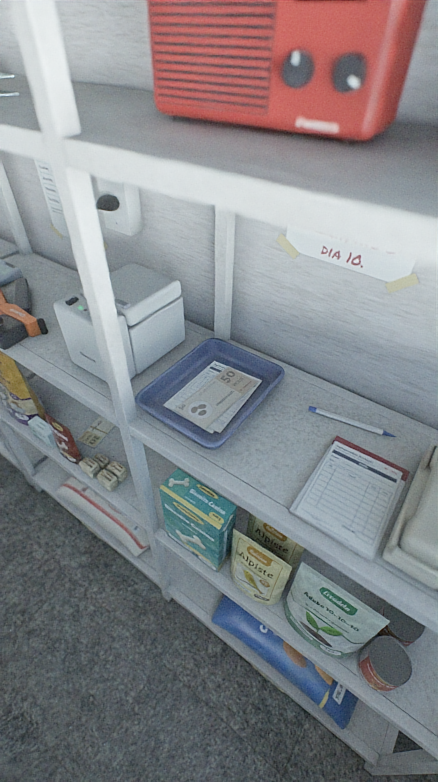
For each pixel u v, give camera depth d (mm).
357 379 691
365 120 316
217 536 716
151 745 1002
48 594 1261
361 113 314
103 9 580
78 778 956
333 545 484
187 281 806
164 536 898
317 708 970
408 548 440
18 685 1087
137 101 508
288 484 547
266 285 692
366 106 309
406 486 548
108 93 560
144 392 639
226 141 343
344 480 543
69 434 953
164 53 364
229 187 272
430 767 688
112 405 653
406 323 579
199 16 331
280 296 687
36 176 906
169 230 755
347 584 829
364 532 487
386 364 638
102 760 980
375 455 577
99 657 1138
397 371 634
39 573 1308
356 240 241
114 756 986
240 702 1069
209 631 1193
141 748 997
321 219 246
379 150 329
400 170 284
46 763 974
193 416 627
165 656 1143
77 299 632
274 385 653
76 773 962
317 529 497
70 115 343
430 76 410
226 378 696
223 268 670
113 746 999
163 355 742
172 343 749
